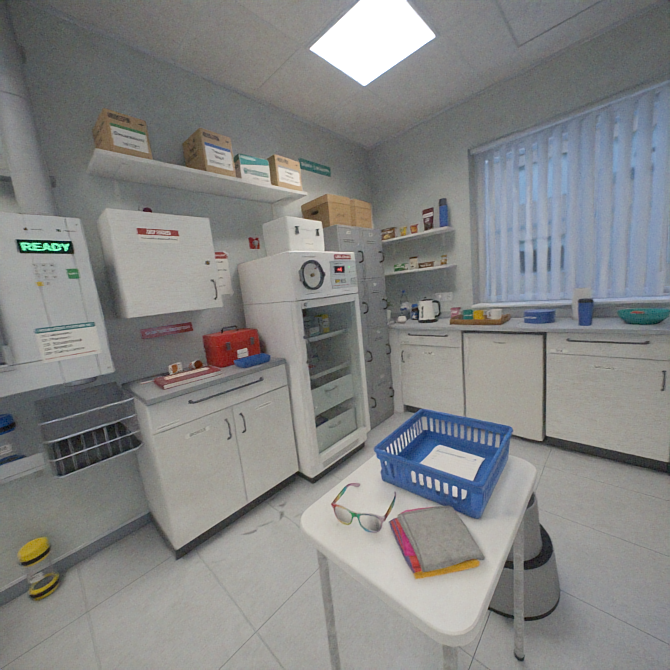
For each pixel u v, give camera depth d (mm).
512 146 2480
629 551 1348
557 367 2037
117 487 1717
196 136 1750
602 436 1938
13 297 1195
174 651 1143
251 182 1937
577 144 2141
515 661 1010
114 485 1707
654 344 1700
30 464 1359
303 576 1390
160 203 1827
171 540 1529
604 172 2107
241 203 2213
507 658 1020
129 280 1484
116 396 1694
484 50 2018
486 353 2349
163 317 1860
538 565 1125
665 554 1318
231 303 2183
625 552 1346
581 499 1673
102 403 1649
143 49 1721
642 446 1814
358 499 836
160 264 1581
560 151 2216
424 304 2802
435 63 2092
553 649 1032
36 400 1461
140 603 1343
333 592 1303
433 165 2835
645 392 1762
